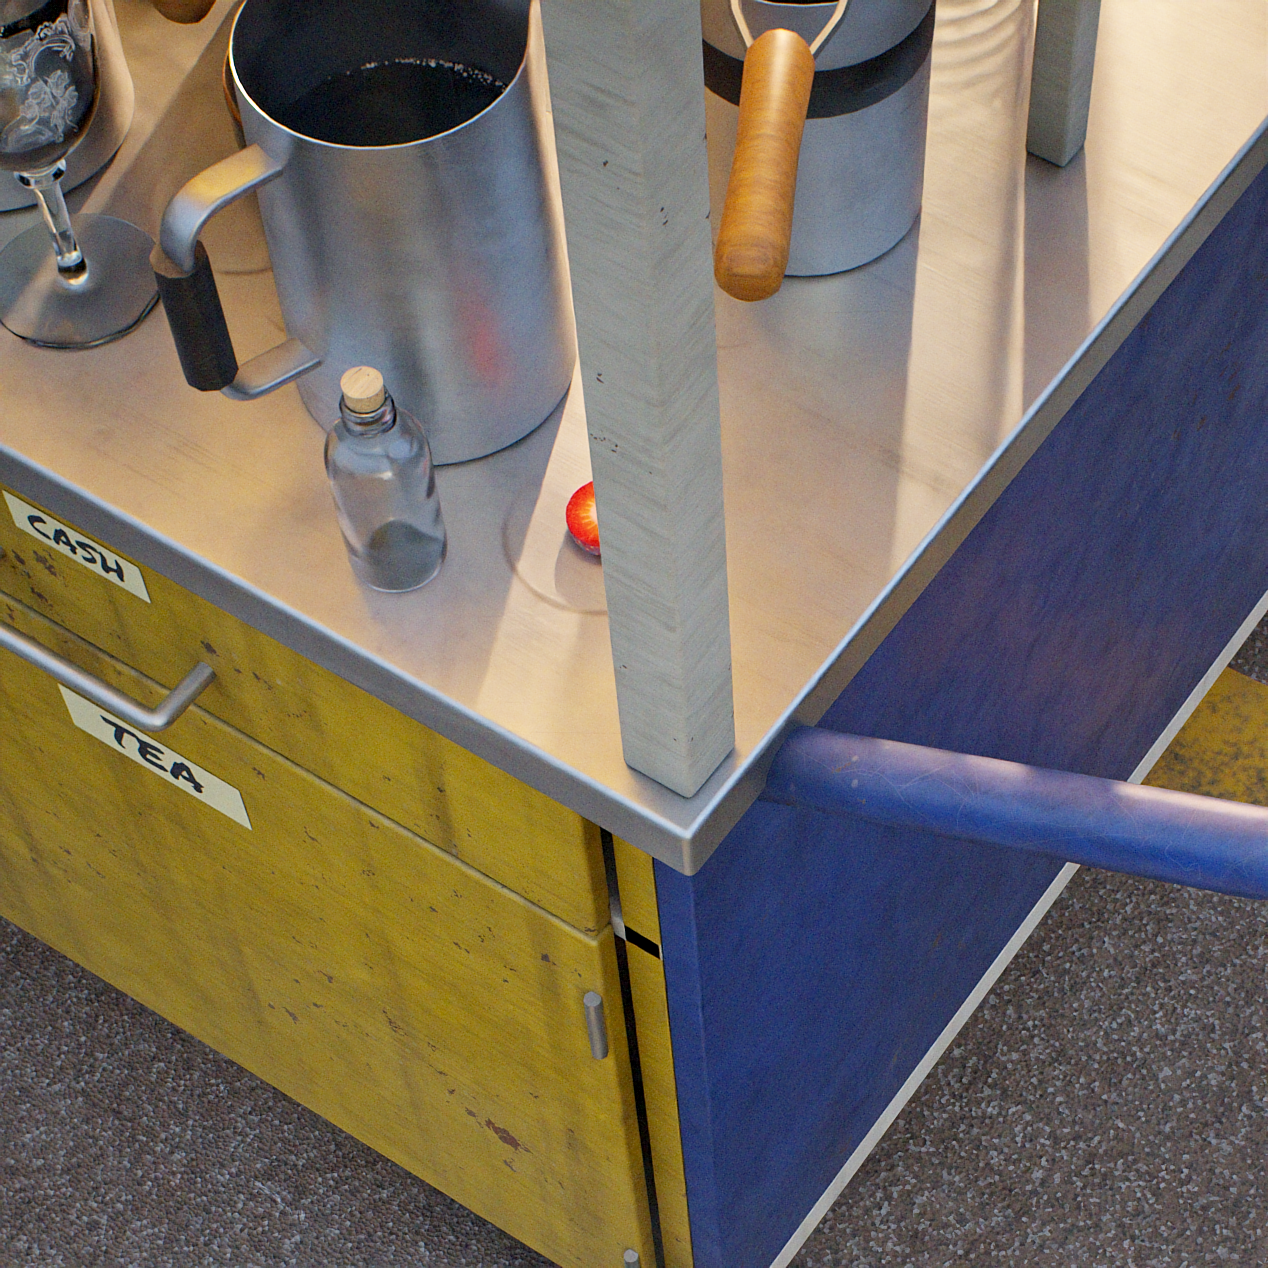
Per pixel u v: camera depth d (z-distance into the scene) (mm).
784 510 1107
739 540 1100
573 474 1116
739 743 1057
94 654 1266
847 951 1367
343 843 1268
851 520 1104
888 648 1185
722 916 1178
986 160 1191
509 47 1047
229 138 1201
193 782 1317
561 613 1085
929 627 1218
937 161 1191
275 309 1157
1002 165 1190
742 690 1068
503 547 1100
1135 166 1189
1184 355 1340
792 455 1119
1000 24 1228
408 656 1076
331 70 1068
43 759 1419
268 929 1420
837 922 1327
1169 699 1686
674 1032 1257
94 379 1141
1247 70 1214
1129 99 1207
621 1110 1332
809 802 1067
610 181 776
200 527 1106
